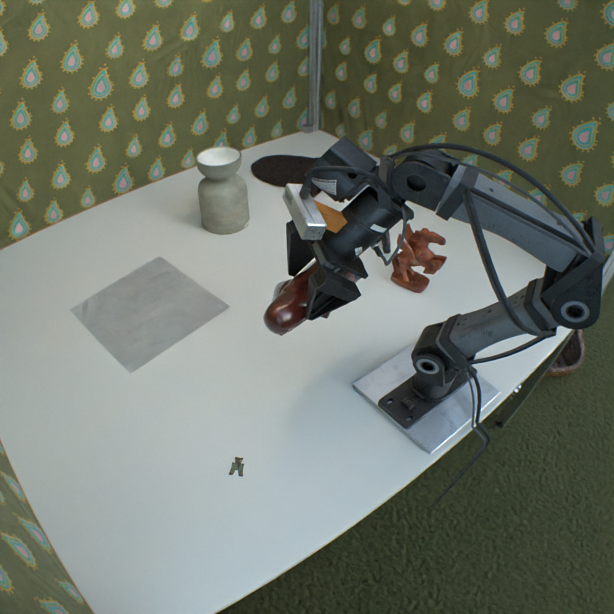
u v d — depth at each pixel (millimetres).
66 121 1039
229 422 794
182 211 1228
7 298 1005
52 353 893
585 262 453
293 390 841
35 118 977
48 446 743
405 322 953
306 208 563
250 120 1406
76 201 1210
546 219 494
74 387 836
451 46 991
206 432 779
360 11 1132
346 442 766
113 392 832
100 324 948
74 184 1173
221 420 796
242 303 991
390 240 1138
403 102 1224
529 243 498
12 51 822
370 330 938
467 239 1145
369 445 761
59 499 673
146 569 600
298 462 741
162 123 1225
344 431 781
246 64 1254
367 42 1187
